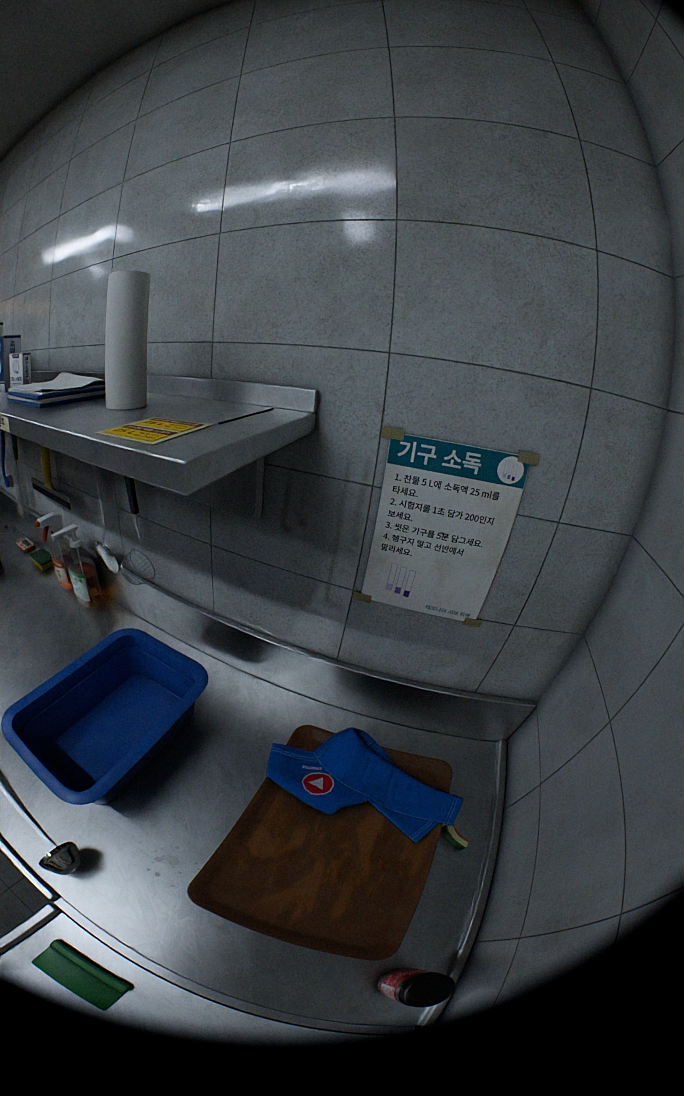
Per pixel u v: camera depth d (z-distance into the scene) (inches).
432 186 14.30
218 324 22.14
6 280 35.03
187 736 21.12
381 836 12.15
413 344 17.32
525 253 13.25
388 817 13.54
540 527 16.15
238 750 20.44
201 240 21.14
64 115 24.58
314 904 7.45
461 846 10.22
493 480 16.85
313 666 24.90
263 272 19.91
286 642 26.36
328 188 16.76
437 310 16.29
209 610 29.42
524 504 16.39
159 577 31.47
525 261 13.39
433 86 11.65
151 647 25.01
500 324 14.98
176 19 14.70
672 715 4.56
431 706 21.05
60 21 9.68
